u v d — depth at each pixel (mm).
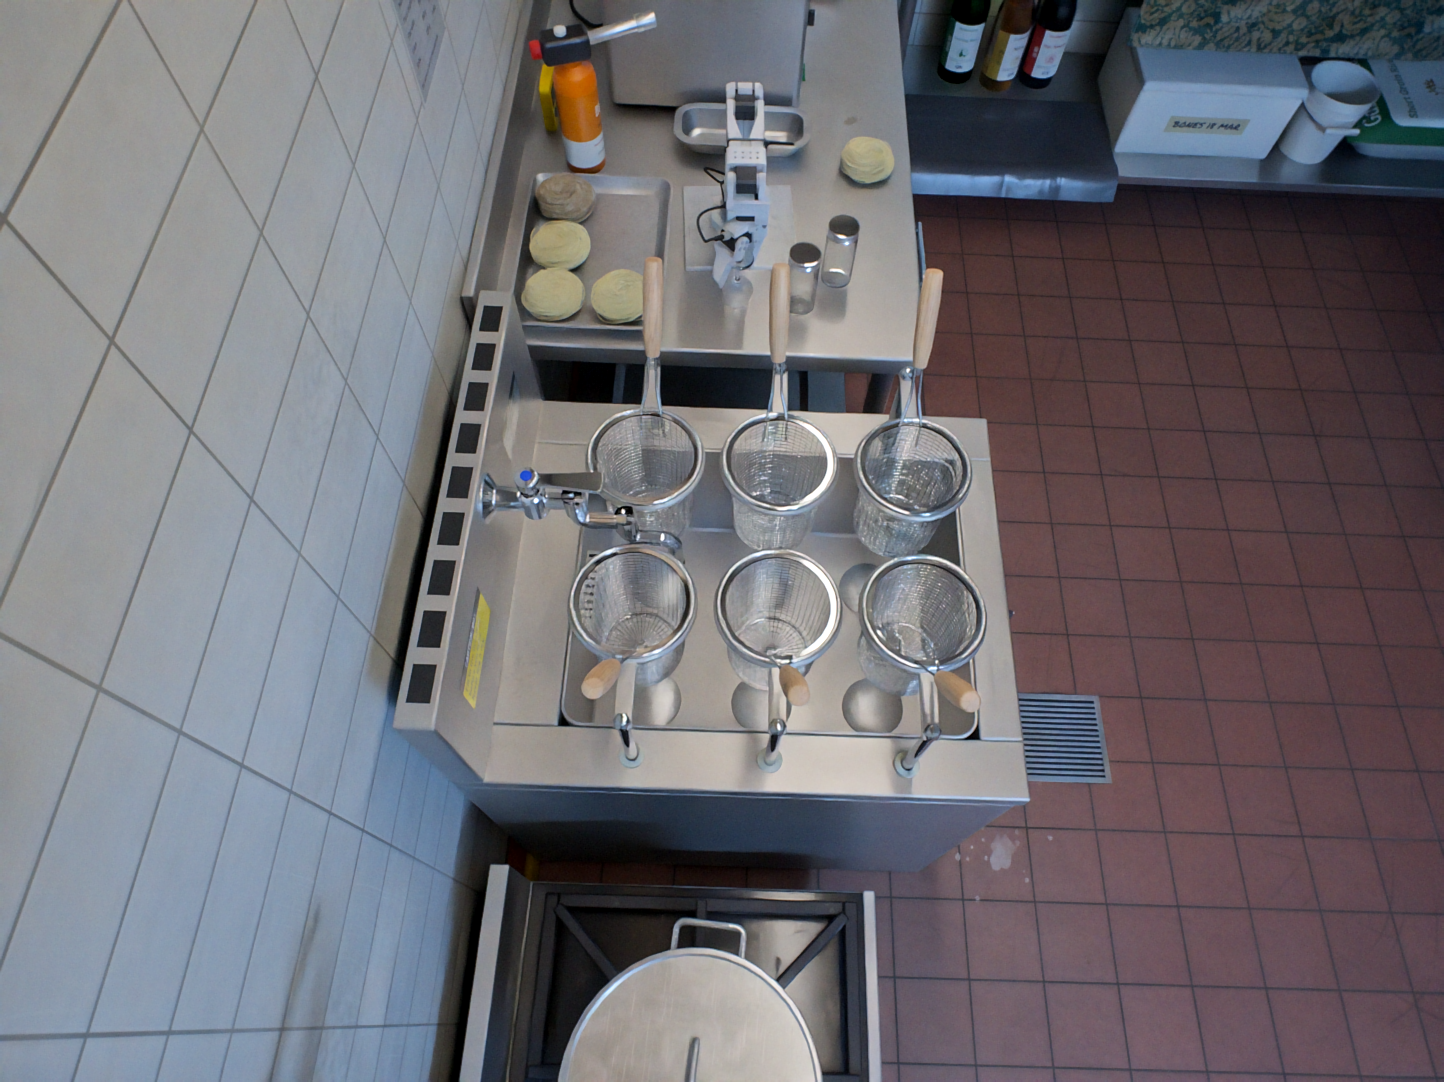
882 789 1172
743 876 1881
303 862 885
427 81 1147
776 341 1172
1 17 489
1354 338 2585
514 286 1424
